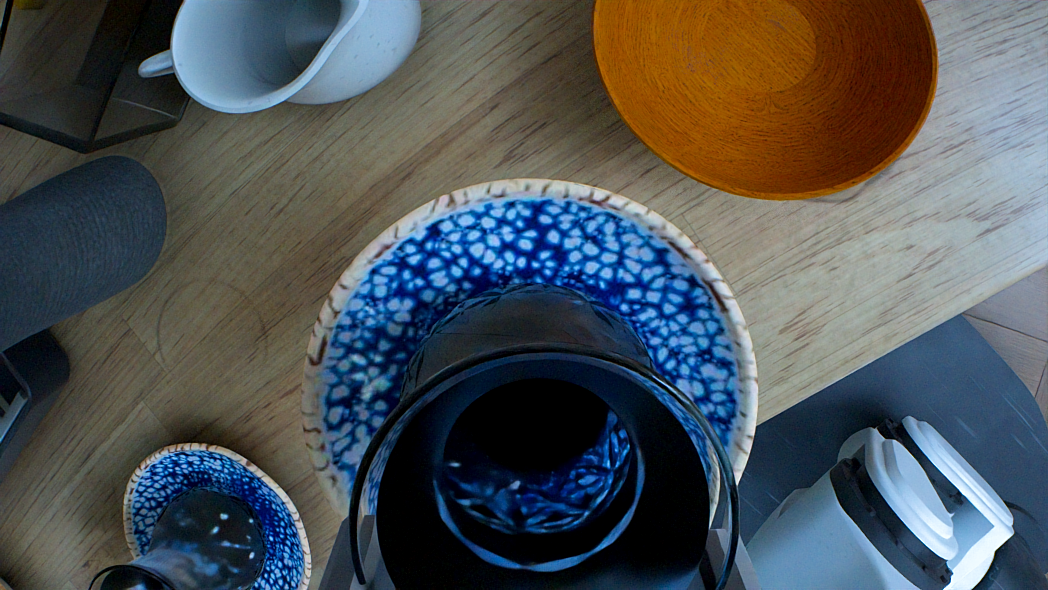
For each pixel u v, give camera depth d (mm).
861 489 711
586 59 310
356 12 225
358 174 346
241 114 333
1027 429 1103
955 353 1067
